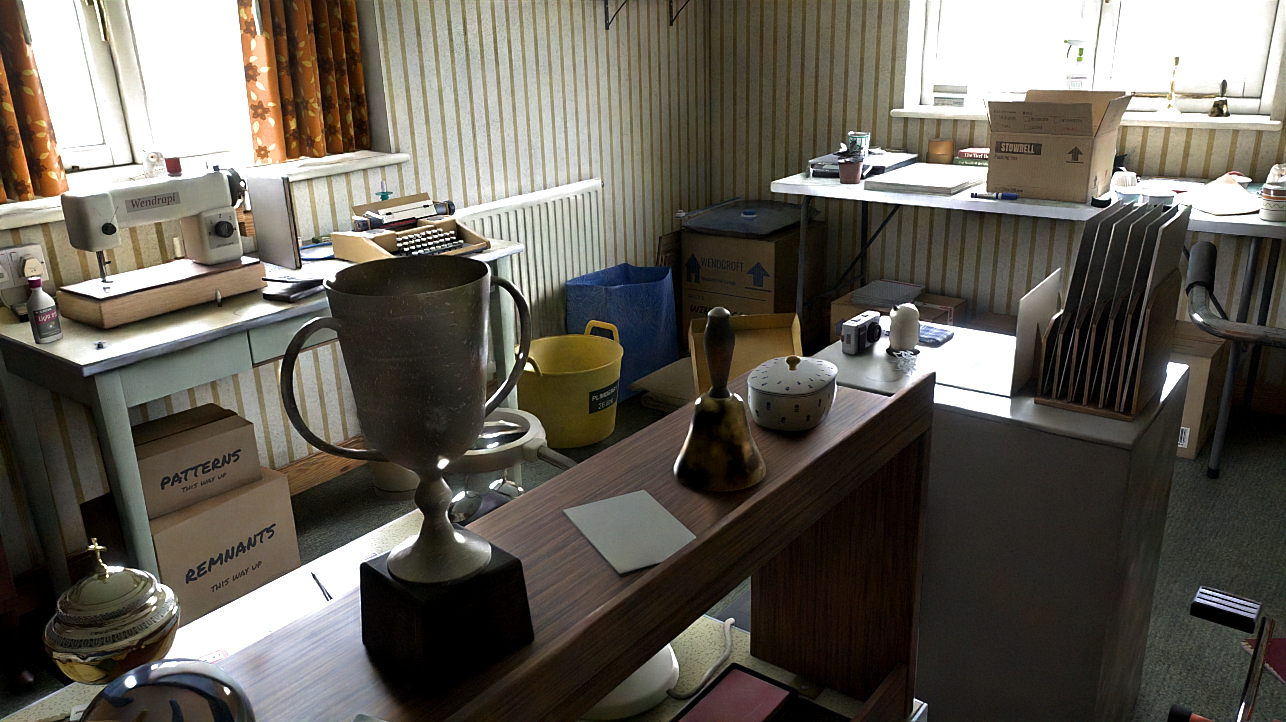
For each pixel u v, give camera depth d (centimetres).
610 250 404.1
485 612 50.0
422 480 49.2
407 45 307.8
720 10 424.0
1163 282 157.7
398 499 296.8
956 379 177.4
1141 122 335.3
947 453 169.9
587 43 371.3
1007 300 384.2
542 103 358.4
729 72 429.8
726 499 67.2
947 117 374.0
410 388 44.7
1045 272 372.5
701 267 403.4
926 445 81.7
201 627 107.8
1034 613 168.6
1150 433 161.2
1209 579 246.2
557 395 319.6
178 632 107.0
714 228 405.7
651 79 405.0
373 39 300.4
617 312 355.9
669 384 361.5
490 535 63.6
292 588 114.4
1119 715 189.1
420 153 319.2
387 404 45.1
